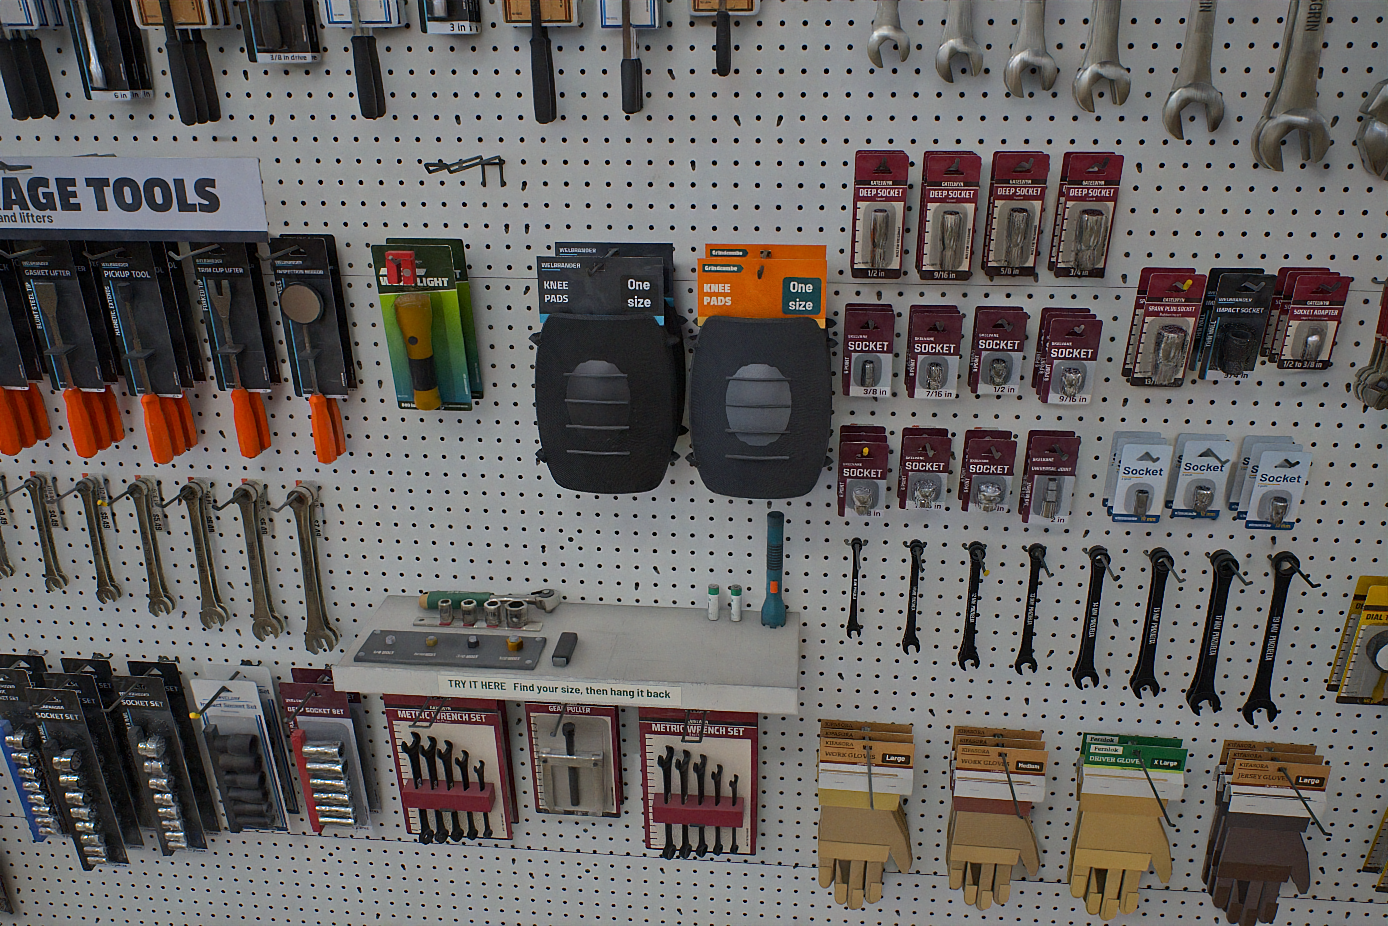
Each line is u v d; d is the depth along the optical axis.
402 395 1.422
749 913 1.751
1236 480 1.405
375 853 1.781
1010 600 1.515
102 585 1.605
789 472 1.291
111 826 1.681
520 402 1.481
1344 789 1.569
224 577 1.624
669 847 1.626
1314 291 1.284
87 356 1.430
